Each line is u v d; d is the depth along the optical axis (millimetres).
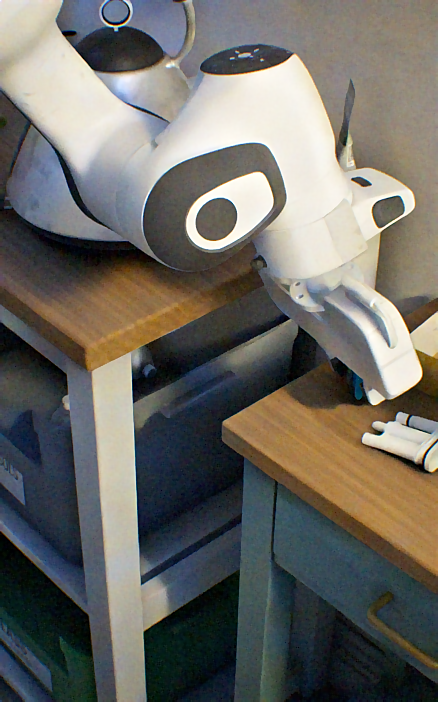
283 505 989
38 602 1698
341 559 954
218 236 817
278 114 817
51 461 1201
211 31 1332
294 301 941
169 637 1454
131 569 1183
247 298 1396
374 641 1570
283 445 960
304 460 945
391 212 907
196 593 1314
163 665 1480
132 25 1443
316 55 1219
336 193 870
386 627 889
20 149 1097
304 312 983
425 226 1198
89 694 1417
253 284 1084
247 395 1327
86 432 1064
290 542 1003
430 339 1013
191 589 1303
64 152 882
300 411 997
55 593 1714
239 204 813
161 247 815
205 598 1459
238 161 806
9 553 1780
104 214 872
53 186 1052
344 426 981
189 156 804
